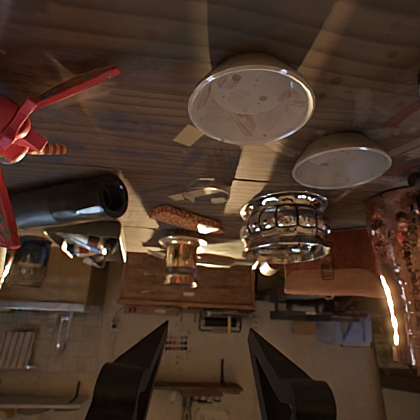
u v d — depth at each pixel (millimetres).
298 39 183
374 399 2566
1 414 2098
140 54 199
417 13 165
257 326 2609
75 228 540
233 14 170
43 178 392
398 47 186
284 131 234
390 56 192
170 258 586
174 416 2367
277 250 517
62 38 190
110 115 262
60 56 203
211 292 2127
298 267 557
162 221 500
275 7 165
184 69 209
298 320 2081
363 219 492
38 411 2116
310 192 398
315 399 144
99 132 287
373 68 202
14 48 199
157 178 378
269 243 393
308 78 212
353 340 2217
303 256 485
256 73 203
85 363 2406
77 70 214
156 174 367
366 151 288
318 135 277
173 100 240
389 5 162
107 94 237
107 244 581
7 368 2338
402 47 186
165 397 2401
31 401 2176
